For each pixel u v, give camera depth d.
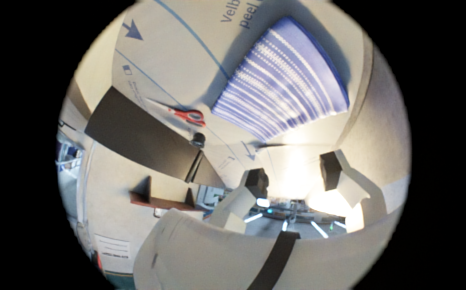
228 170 0.671
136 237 0.533
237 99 0.177
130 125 0.233
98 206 0.282
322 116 0.137
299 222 7.727
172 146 0.387
